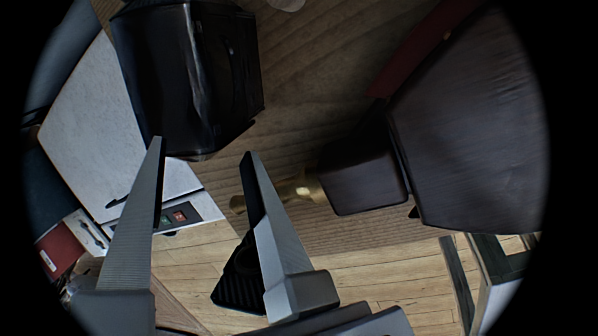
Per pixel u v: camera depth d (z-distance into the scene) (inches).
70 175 17.60
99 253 25.28
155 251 78.49
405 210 7.62
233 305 7.07
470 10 3.79
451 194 5.05
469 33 3.60
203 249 68.16
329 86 6.49
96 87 12.16
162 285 90.82
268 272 2.94
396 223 7.95
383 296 56.18
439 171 4.89
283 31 6.15
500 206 4.81
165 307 102.87
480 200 4.90
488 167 4.53
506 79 3.71
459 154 4.60
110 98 12.21
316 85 6.58
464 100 4.12
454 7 3.95
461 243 42.88
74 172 17.14
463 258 44.35
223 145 4.81
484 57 3.69
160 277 87.77
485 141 4.32
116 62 10.98
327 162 5.87
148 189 2.62
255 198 3.39
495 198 4.77
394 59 4.83
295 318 2.35
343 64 6.12
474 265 44.37
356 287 57.18
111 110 12.61
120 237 2.11
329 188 5.90
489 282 11.36
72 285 100.11
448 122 4.39
